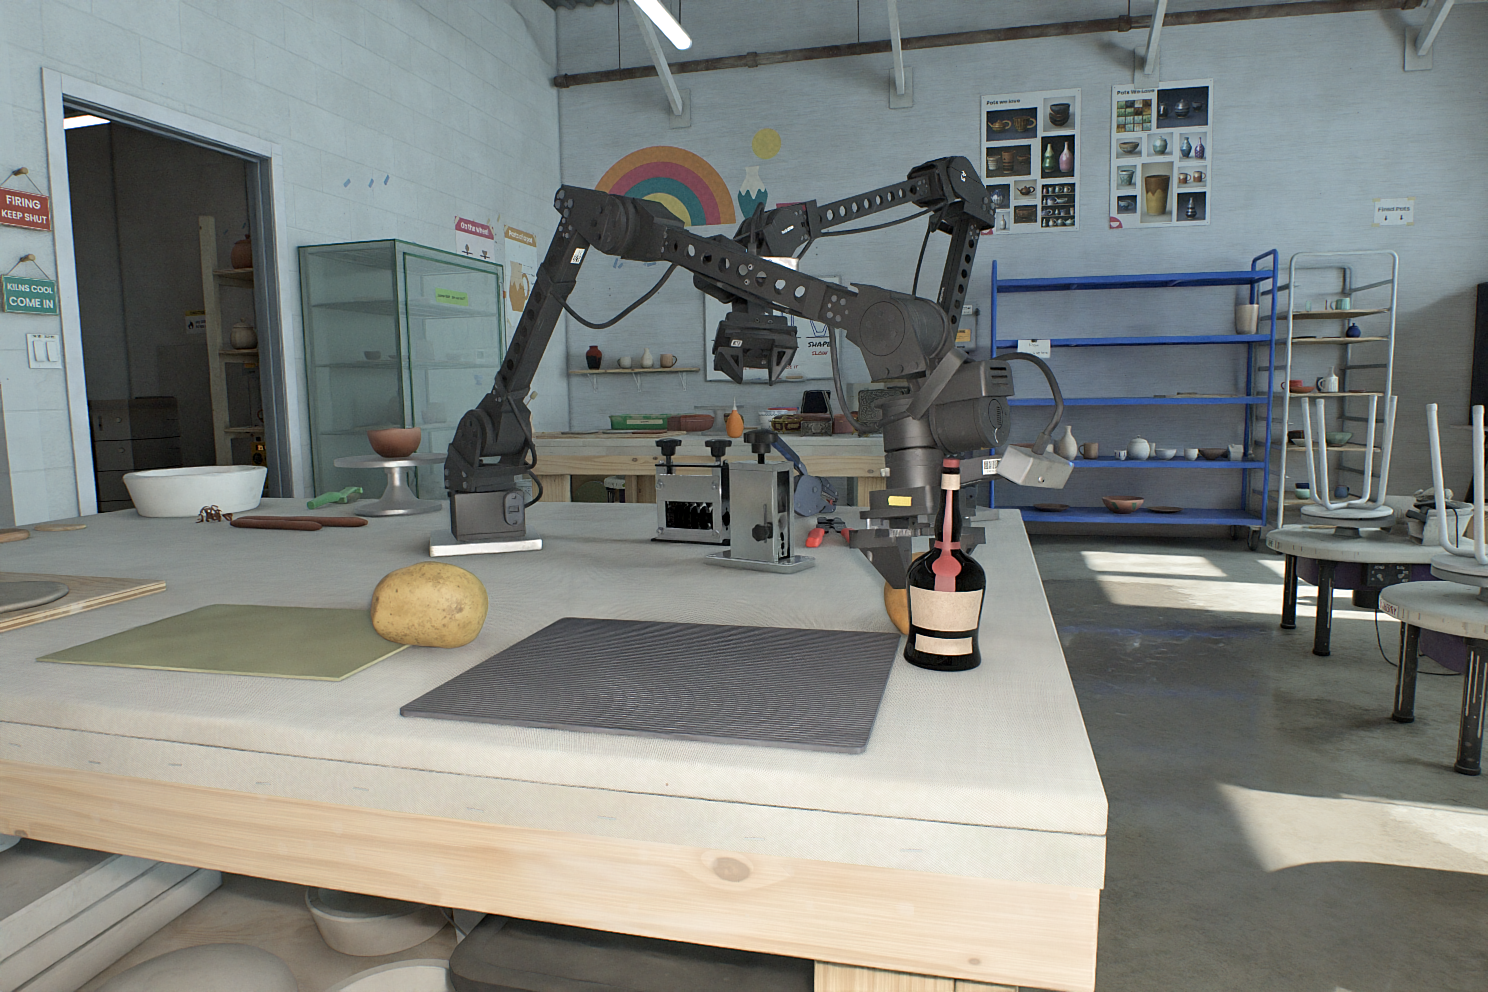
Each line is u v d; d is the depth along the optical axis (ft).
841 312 2.877
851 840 1.743
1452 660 7.967
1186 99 18.998
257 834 2.114
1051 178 19.859
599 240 3.486
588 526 5.042
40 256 9.987
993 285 18.786
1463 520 10.785
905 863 1.722
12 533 4.845
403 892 2.028
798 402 21.881
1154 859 6.490
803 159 21.151
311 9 14.049
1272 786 7.606
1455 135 17.853
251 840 2.121
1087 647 11.821
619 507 5.844
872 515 2.684
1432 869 6.200
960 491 2.799
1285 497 18.221
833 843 1.753
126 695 2.265
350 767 2.016
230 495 5.859
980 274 20.494
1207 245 19.264
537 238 21.547
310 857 2.083
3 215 9.479
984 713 2.060
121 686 2.337
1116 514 19.113
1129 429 20.110
